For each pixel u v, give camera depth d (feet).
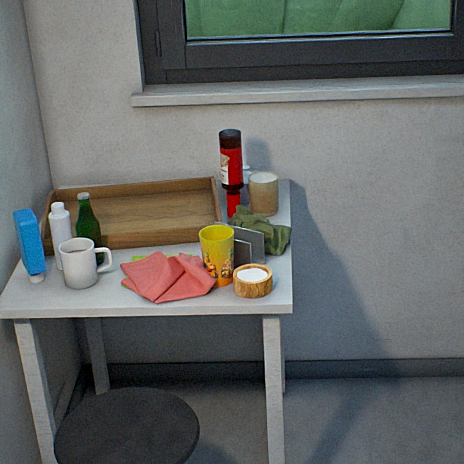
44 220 7.258
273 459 7.137
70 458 6.302
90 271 6.600
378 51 7.937
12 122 7.304
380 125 8.098
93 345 8.989
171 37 7.943
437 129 8.097
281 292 6.454
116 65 7.916
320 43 7.921
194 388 9.399
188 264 6.483
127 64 7.908
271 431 6.999
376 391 9.209
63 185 8.384
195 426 6.551
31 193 7.793
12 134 7.296
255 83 8.115
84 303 6.445
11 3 7.355
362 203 8.482
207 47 7.975
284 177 8.381
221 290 6.519
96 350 9.017
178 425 6.573
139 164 8.370
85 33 7.787
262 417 8.920
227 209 7.587
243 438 8.649
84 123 8.192
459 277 8.834
